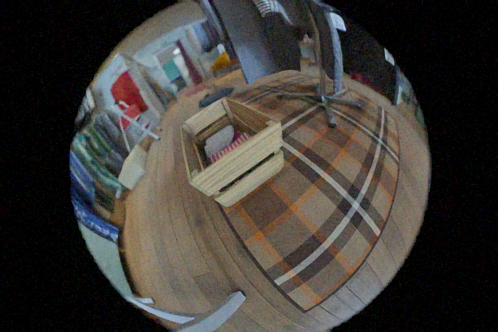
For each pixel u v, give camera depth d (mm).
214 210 427
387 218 169
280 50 353
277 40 300
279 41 306
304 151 459
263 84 1099
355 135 419
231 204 410
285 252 277
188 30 585
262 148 300
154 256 337
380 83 114
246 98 926
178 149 774
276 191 401
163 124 1470
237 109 454
